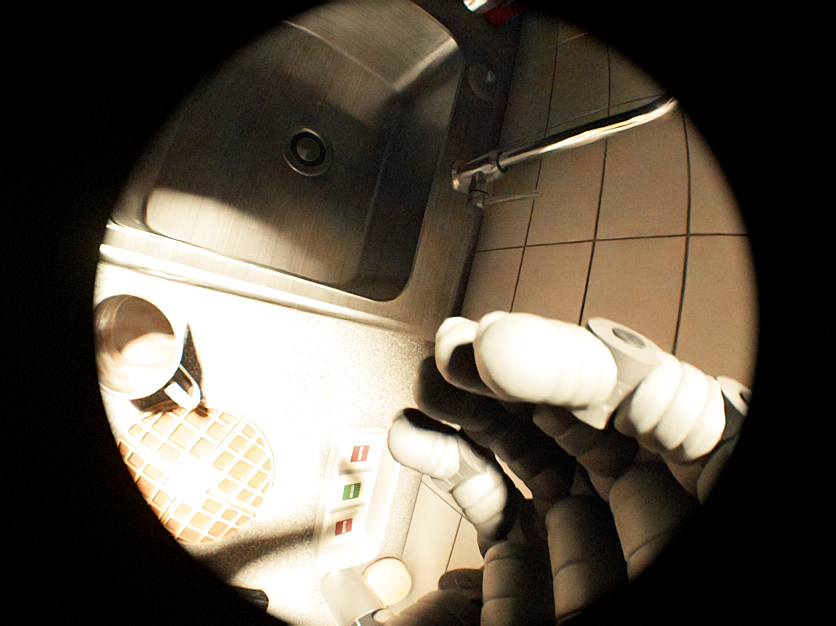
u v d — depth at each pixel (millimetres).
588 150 362
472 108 458
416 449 69
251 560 315
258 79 402
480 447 78
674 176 273
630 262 299
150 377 207
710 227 241
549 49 447
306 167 471
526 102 468
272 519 331
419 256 425
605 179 337
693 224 254
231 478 285
